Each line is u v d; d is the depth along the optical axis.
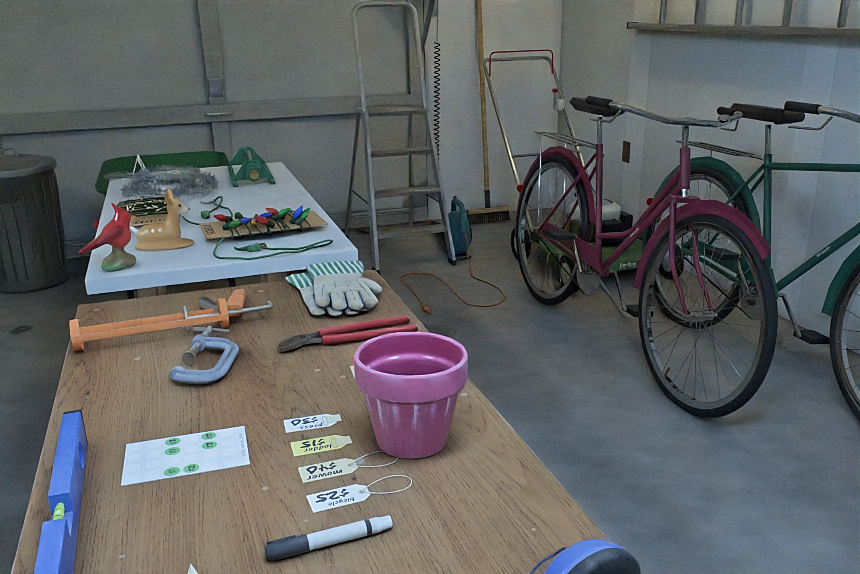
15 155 3.811
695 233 2.621
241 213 2.201
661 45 3.912
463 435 1.039
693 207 2.564
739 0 3.277
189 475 0.963
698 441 2.419
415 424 0.955
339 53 4.468
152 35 4.137
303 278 1.604
